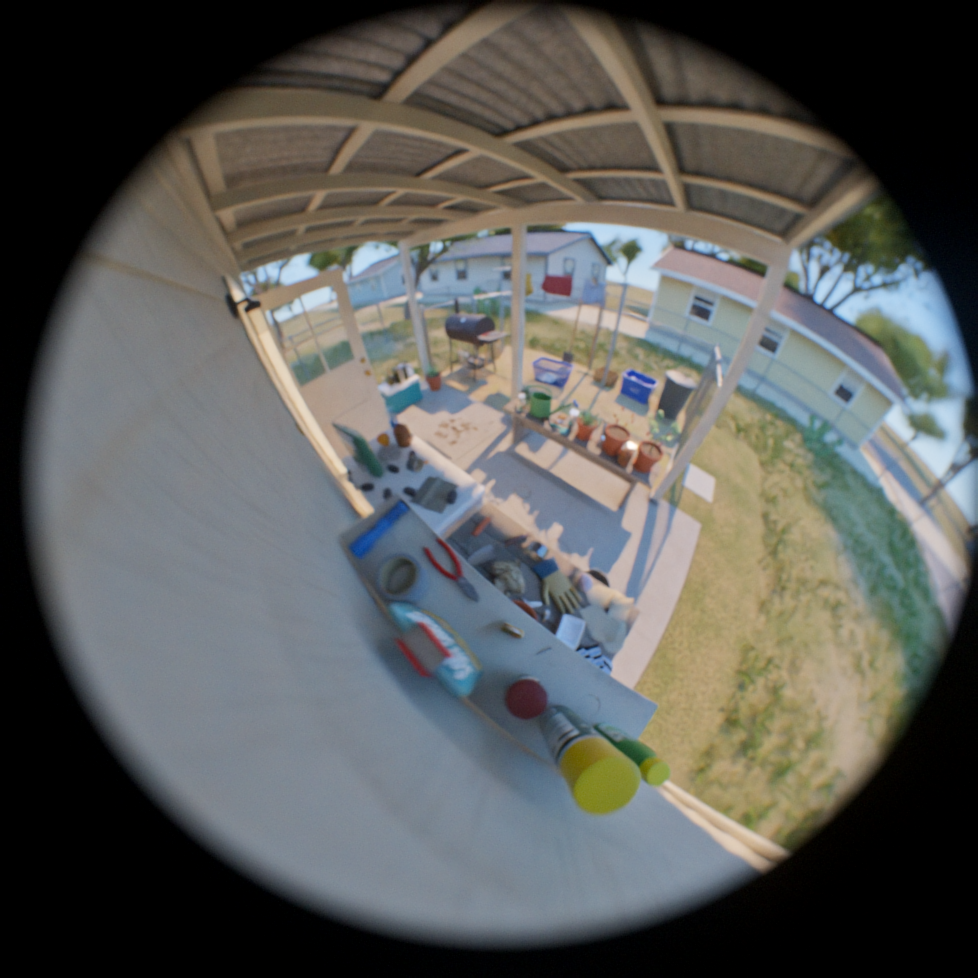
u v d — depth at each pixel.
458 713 0.239
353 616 0.271
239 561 0.118
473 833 0.051
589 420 1.886
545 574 0.909
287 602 0.155
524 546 1.017
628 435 1.795
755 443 2.675
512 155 0.477
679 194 0.473
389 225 1.473
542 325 6.237
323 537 0.403
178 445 0.097
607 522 1.979
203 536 0.091
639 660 1.210
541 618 0.810
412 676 0.254
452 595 0.431
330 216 0.814
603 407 3.181
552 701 0.294
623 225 0.900
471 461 2.499
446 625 0.338
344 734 0.084
